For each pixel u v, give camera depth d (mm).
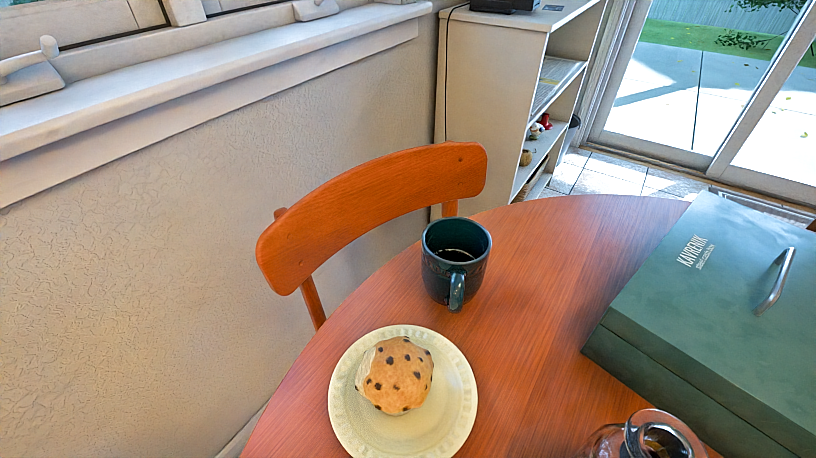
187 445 809
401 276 498
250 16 647
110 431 629
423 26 965
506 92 998
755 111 1709
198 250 647
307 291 673
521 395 372
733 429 304
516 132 1049
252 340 865
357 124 891
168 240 591
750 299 350
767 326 326
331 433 347
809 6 1450
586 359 402
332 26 690
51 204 441
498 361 402
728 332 322
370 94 888
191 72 492
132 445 680
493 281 490
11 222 414
